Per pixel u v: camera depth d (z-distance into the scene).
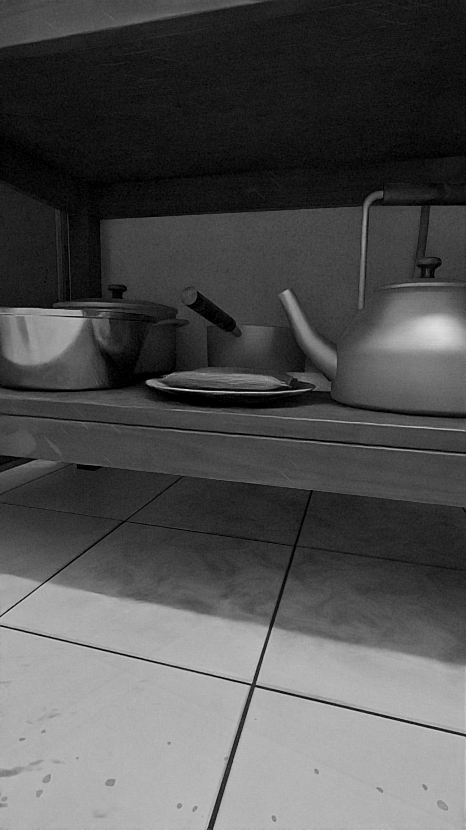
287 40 0.492
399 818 0.300
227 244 0.981
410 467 0.372
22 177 0.802
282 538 0.722
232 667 0.434
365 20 0.459
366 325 0.458
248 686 0.411
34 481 0.973
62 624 0.492
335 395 0.494
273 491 0.949
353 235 0.909
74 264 0.985
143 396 0.513
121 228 1.042
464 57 0.513
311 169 0.846
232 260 0.983
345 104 0.621
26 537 0.702
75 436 0.457
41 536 0.707
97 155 0.818
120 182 0.952
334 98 0.606
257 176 0.875
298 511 0.840
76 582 0.577
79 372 0.526
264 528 0.759
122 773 0.326
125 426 0.440
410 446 0.374
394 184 0.464
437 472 0.367
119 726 0.365
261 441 0.404
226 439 0.413
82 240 0.970
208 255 0.996
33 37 0.399
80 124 0.700
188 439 0.423
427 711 0.388
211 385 0.473
